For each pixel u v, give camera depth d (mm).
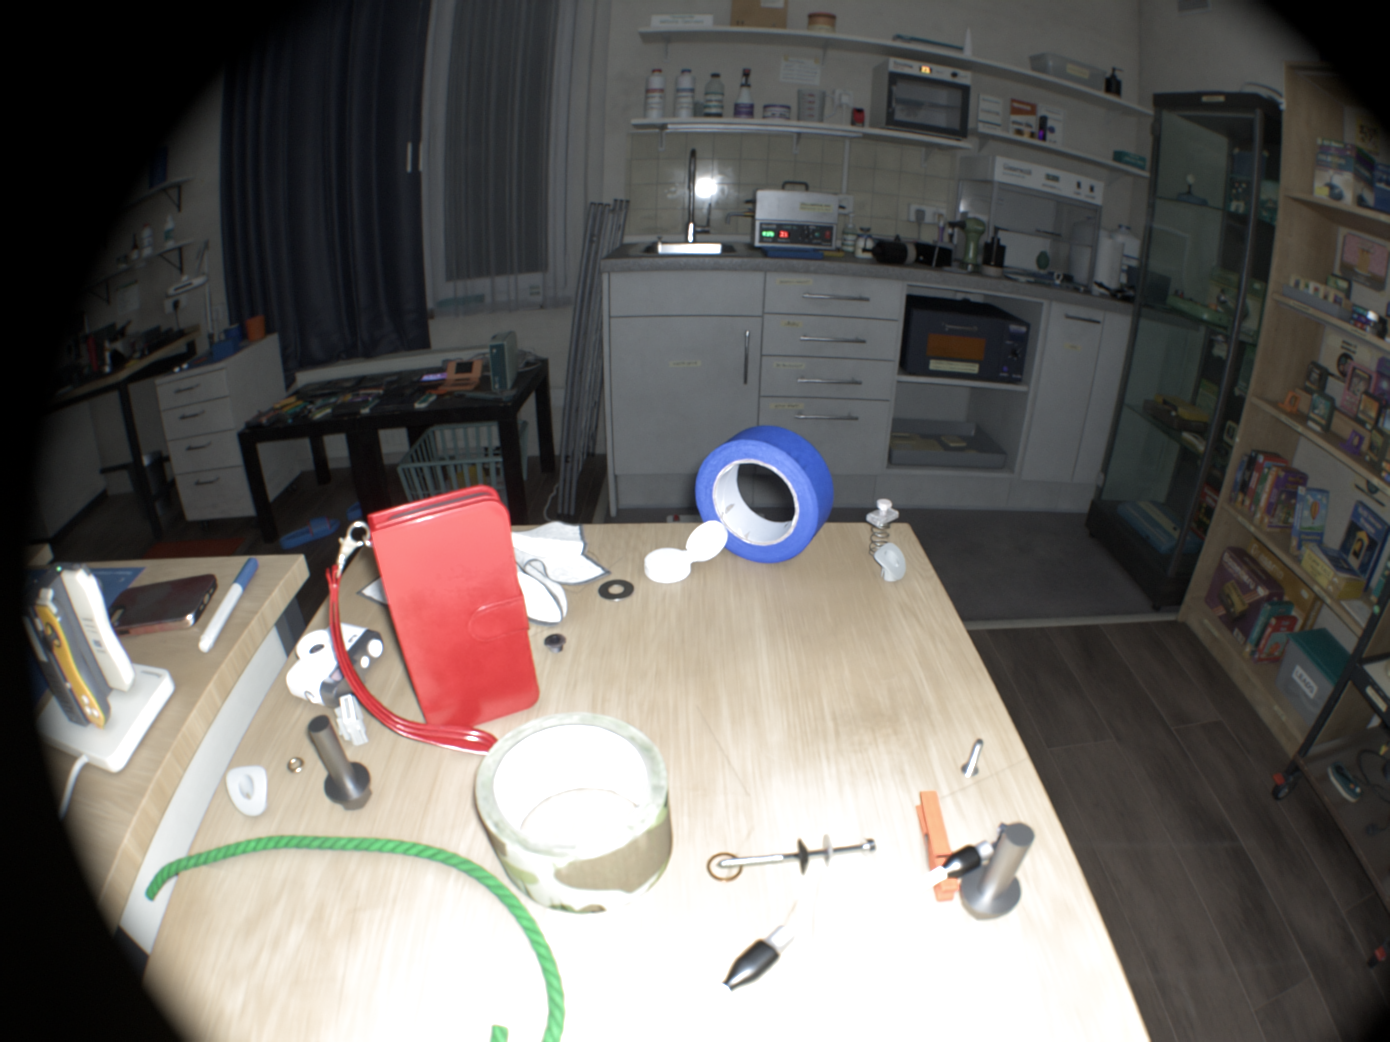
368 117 1766
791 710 472
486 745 415
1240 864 1118
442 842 348
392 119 1792
